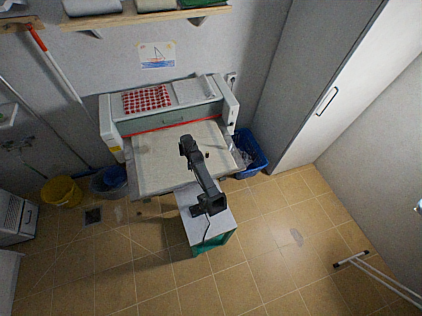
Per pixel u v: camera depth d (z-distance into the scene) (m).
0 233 1.480
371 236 1.786
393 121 1.387
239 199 2.013
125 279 1.605
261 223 1.882
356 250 1.767
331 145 1.958
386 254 1.691
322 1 1.057
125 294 1.550
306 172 2.210
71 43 1.074
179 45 1.270
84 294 1.544
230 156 1.303
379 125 1.483
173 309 1.504
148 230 1.824
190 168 0.956
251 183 2.119
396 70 1.220
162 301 1.530
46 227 1.819
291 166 2.104
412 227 1.442
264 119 1.946
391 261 1.663
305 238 1.815
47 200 1.755
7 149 1.404
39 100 1.273
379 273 1.510
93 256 1.694
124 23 0.883
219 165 1.263
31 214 1.733
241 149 2.366
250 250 1.747
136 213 1.910
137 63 1.279
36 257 1.680
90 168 1.922
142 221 1.868
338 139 1.862
